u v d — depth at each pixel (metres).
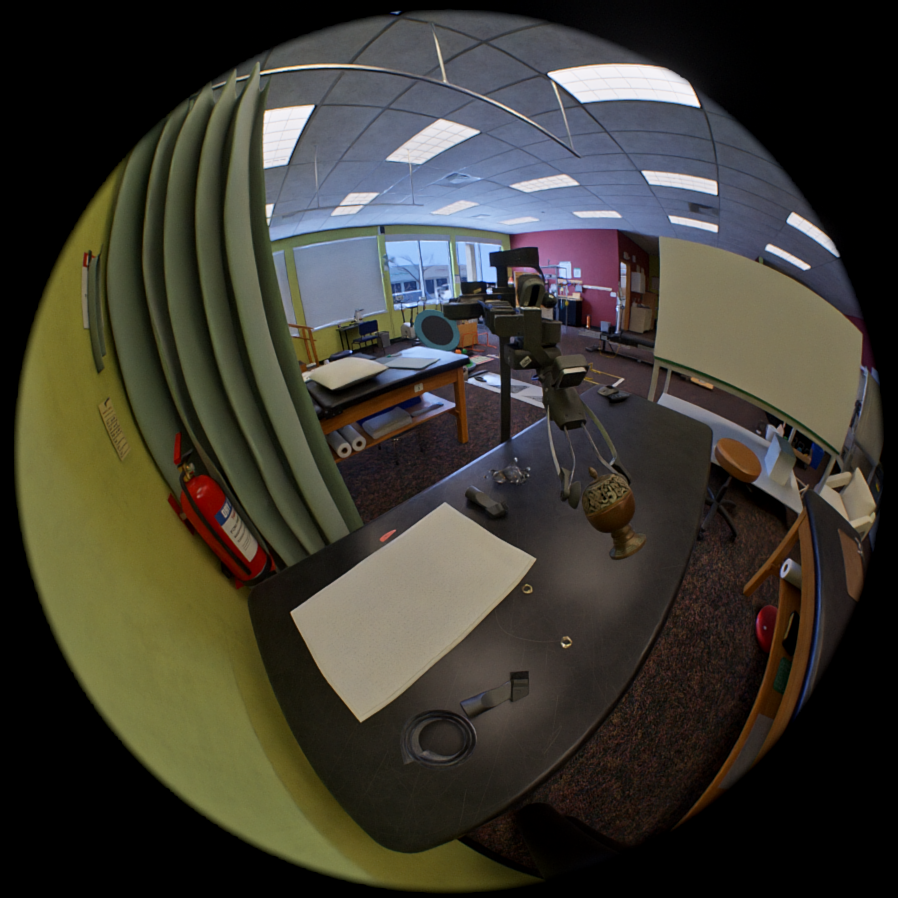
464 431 2.366
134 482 0.314
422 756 0.217
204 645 0.312
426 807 0.154
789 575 0.427
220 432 0.569
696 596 0.924
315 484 0.826
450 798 0.172
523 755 0.234
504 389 0.952
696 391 3.107
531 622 0.452
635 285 6.518
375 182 2.670
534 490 0.766
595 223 4.923
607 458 0.846
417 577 0.565
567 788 0.370
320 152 1.433
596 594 0.473
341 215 3.838
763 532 1.005
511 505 0.728
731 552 1.030
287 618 0.473
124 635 0.105
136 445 0.357
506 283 0.746
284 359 0.729
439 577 0.561
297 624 0.459
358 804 0.145
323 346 5.846
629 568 0.503
